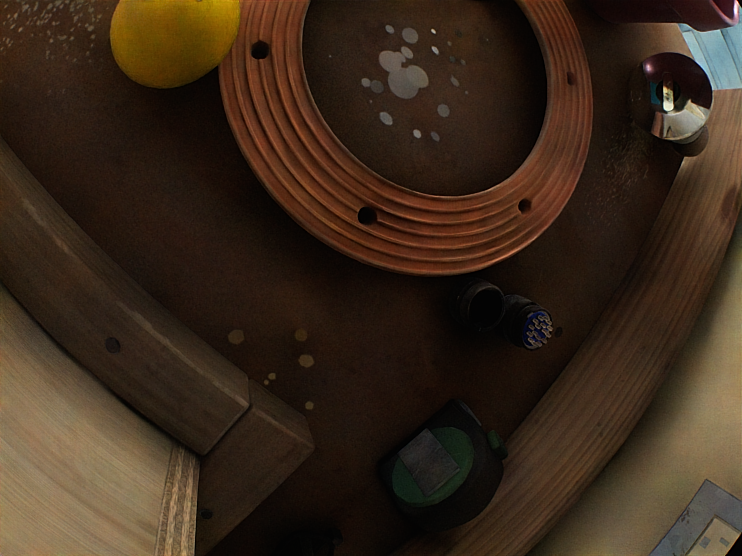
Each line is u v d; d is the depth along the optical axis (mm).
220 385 190
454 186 246
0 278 146
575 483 221
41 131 170
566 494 220
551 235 274
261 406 204
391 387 259
